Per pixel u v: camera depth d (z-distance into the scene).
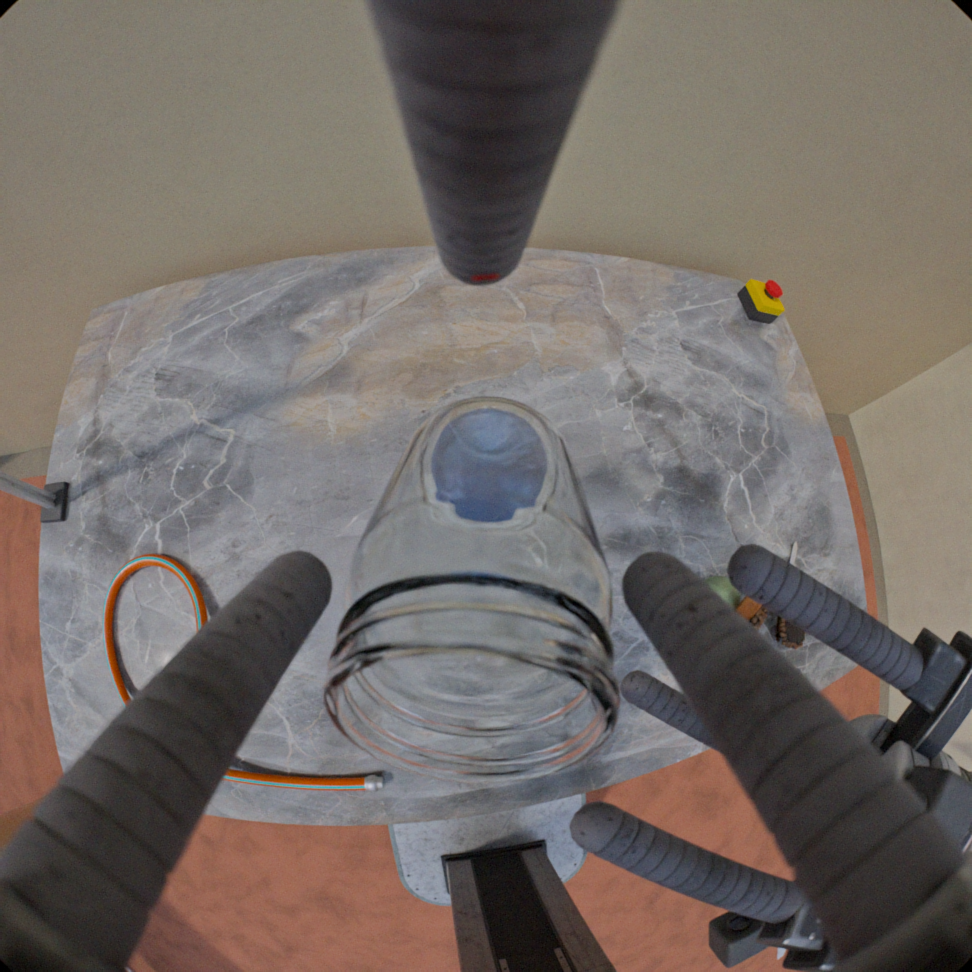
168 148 0.346
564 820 0.813
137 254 0.514
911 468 1.305
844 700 1.257
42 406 0.828
